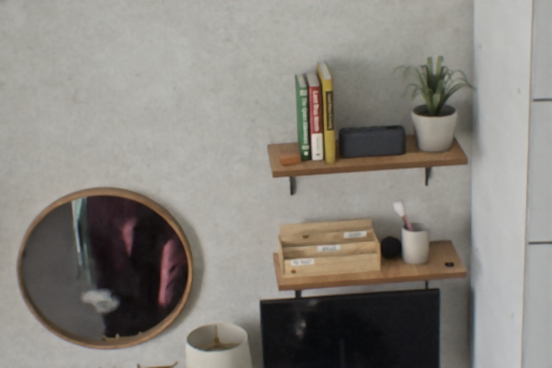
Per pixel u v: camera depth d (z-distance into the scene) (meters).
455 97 3.282
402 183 3.362
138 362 3.503
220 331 3.410
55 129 3.234
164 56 3.183
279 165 3.136
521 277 2.867
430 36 3.216
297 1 3.156
